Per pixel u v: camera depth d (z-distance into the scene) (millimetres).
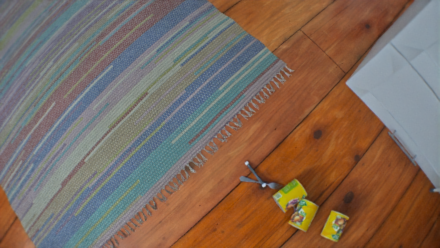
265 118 1038
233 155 1010
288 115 1042
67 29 1104
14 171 966
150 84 1051
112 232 940
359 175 1002
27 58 1075
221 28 1103
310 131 1032
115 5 1128
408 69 708
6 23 1127
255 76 1064
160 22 1107
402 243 946
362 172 1005
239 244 948
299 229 961
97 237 931
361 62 1092
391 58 742
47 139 1000
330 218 923
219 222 963
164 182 983
